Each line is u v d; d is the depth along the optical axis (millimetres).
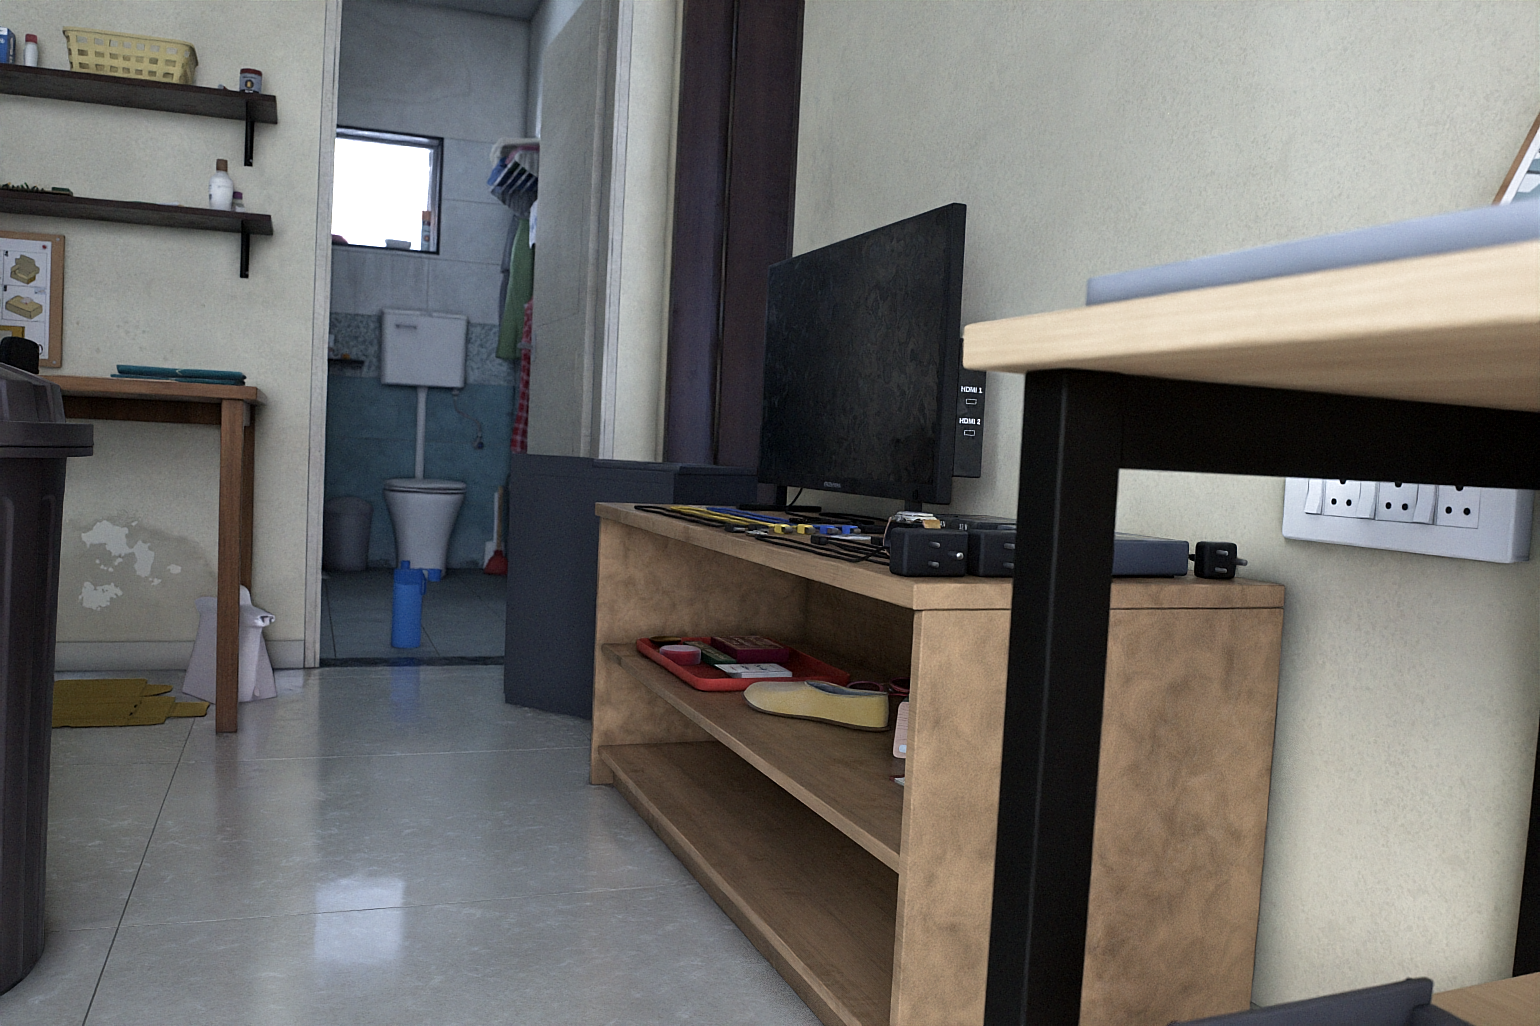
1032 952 713
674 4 3568
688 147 3492
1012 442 1815
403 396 5898
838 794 1372
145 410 3064
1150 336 579
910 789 1128
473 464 6044
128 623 3154
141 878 1719
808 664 2169
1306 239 526
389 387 5871
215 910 1623
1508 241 434
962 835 1148
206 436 3193
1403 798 1148
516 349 5505
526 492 2976
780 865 1706
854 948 1428
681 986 1476
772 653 2177
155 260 3116
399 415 5897
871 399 1925
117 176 3068
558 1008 1400
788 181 3562
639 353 3607
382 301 5830
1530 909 926
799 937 1453
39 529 1347
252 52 3163
